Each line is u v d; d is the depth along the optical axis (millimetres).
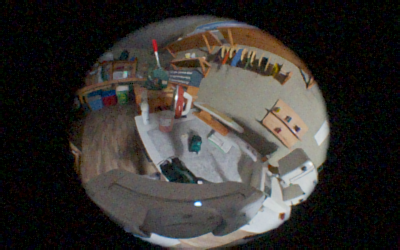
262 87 311
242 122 529
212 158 304
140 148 841
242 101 462
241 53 181
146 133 288
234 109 533
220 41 234
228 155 349
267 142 423
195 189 65
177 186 65
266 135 417
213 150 345
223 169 271
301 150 82
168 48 416
